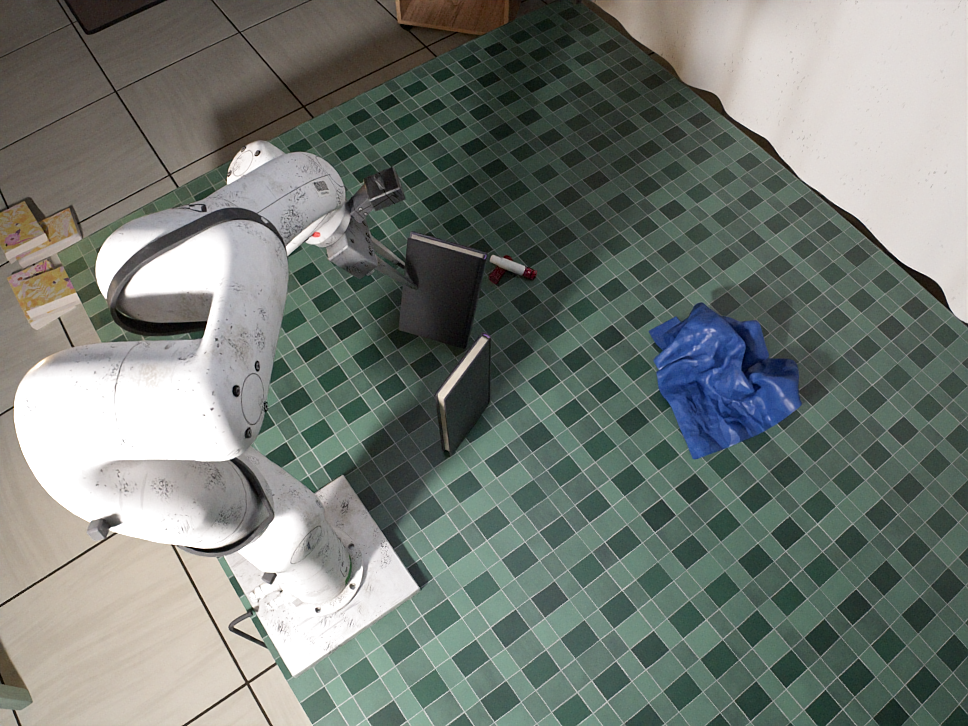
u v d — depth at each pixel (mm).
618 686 961
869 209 1286
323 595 956
